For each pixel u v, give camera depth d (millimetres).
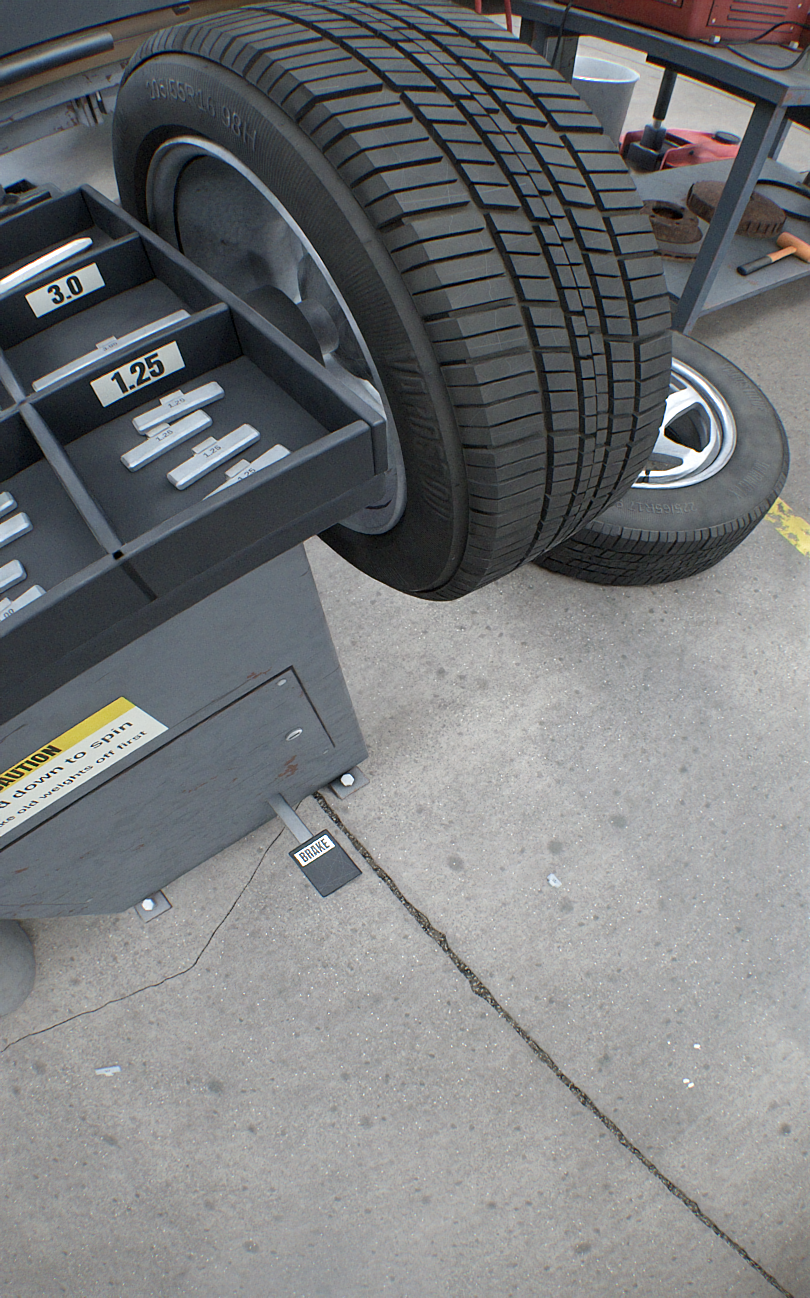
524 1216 823
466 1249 797
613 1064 933
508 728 1167
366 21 257
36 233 390
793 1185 818
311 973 997
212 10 775
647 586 1283
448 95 266
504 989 988
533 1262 783
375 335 342
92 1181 826
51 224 391
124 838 699
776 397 1522
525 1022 965
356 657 1219
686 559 1158
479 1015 971
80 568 287
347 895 1050
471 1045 951
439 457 389
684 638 1239
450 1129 891
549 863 1072
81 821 580
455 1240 805
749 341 1614
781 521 1357
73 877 703
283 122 264
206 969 995
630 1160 860
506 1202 835
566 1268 776
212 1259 777
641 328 364
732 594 1279
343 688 736
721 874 1059
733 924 1023
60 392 286
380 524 603
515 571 1293
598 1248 791
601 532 1095
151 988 978
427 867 1070
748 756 1144
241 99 265
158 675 454
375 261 297
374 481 309
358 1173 857
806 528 1352
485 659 1219
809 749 1148
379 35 258
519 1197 838
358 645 1228
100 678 408
